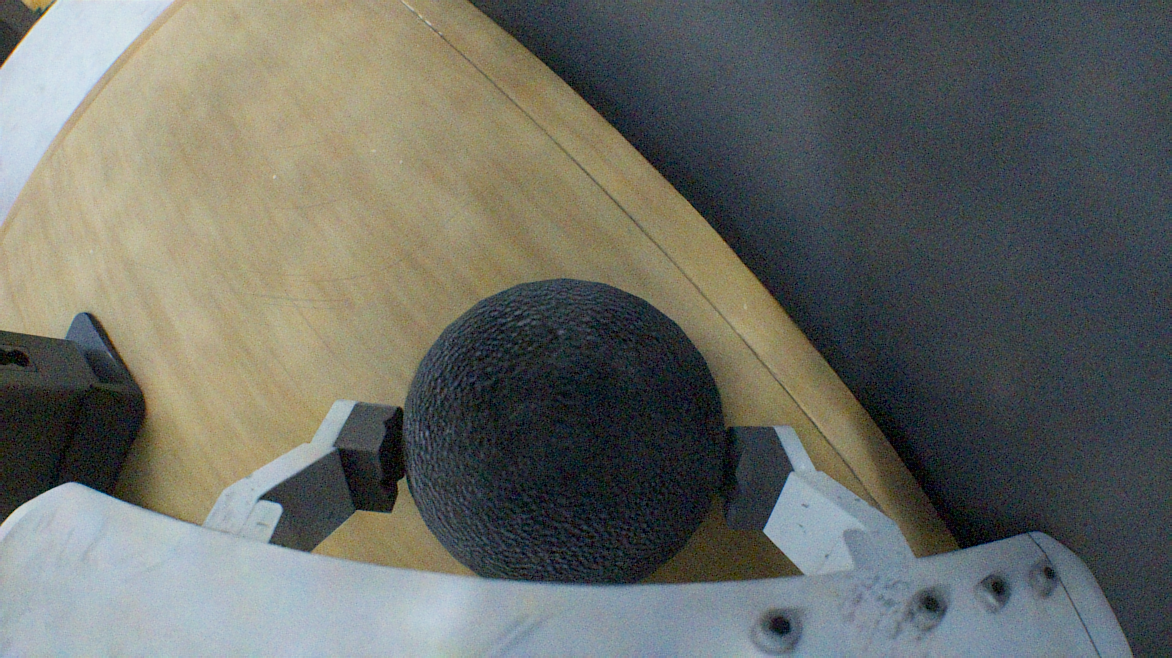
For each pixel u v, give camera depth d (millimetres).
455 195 145
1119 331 65
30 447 82
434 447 87
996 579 54
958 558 62
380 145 143
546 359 86
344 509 91
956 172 84
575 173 149
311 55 143
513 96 149
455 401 86
